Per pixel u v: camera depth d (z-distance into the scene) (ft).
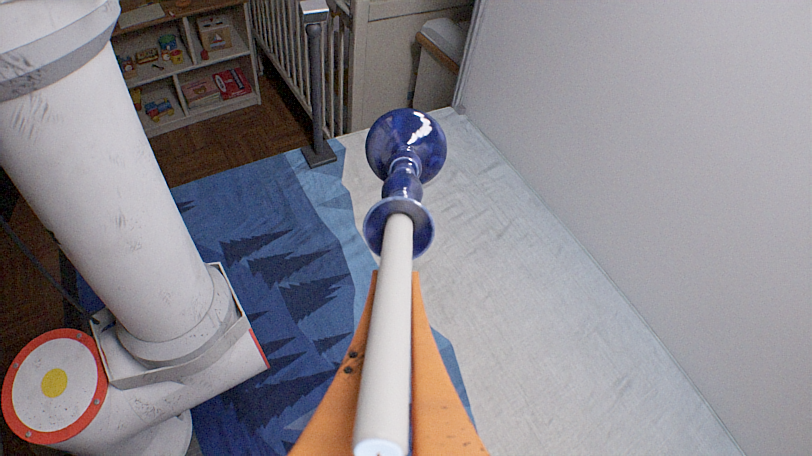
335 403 0.477
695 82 1.693
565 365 2.212
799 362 1.581
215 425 1.825
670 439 1.999
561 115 2.506
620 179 2.280
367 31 3.976
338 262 2.435
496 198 2.877
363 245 2.525
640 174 2.148
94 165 0.711
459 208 2.784
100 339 1.237
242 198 2.624
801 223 1.446
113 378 1.155
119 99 0.730
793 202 1.456
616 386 2.164
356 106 4.585
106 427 1.140
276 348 2.091
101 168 0.726
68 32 0.537
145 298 0.979
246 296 2.237
